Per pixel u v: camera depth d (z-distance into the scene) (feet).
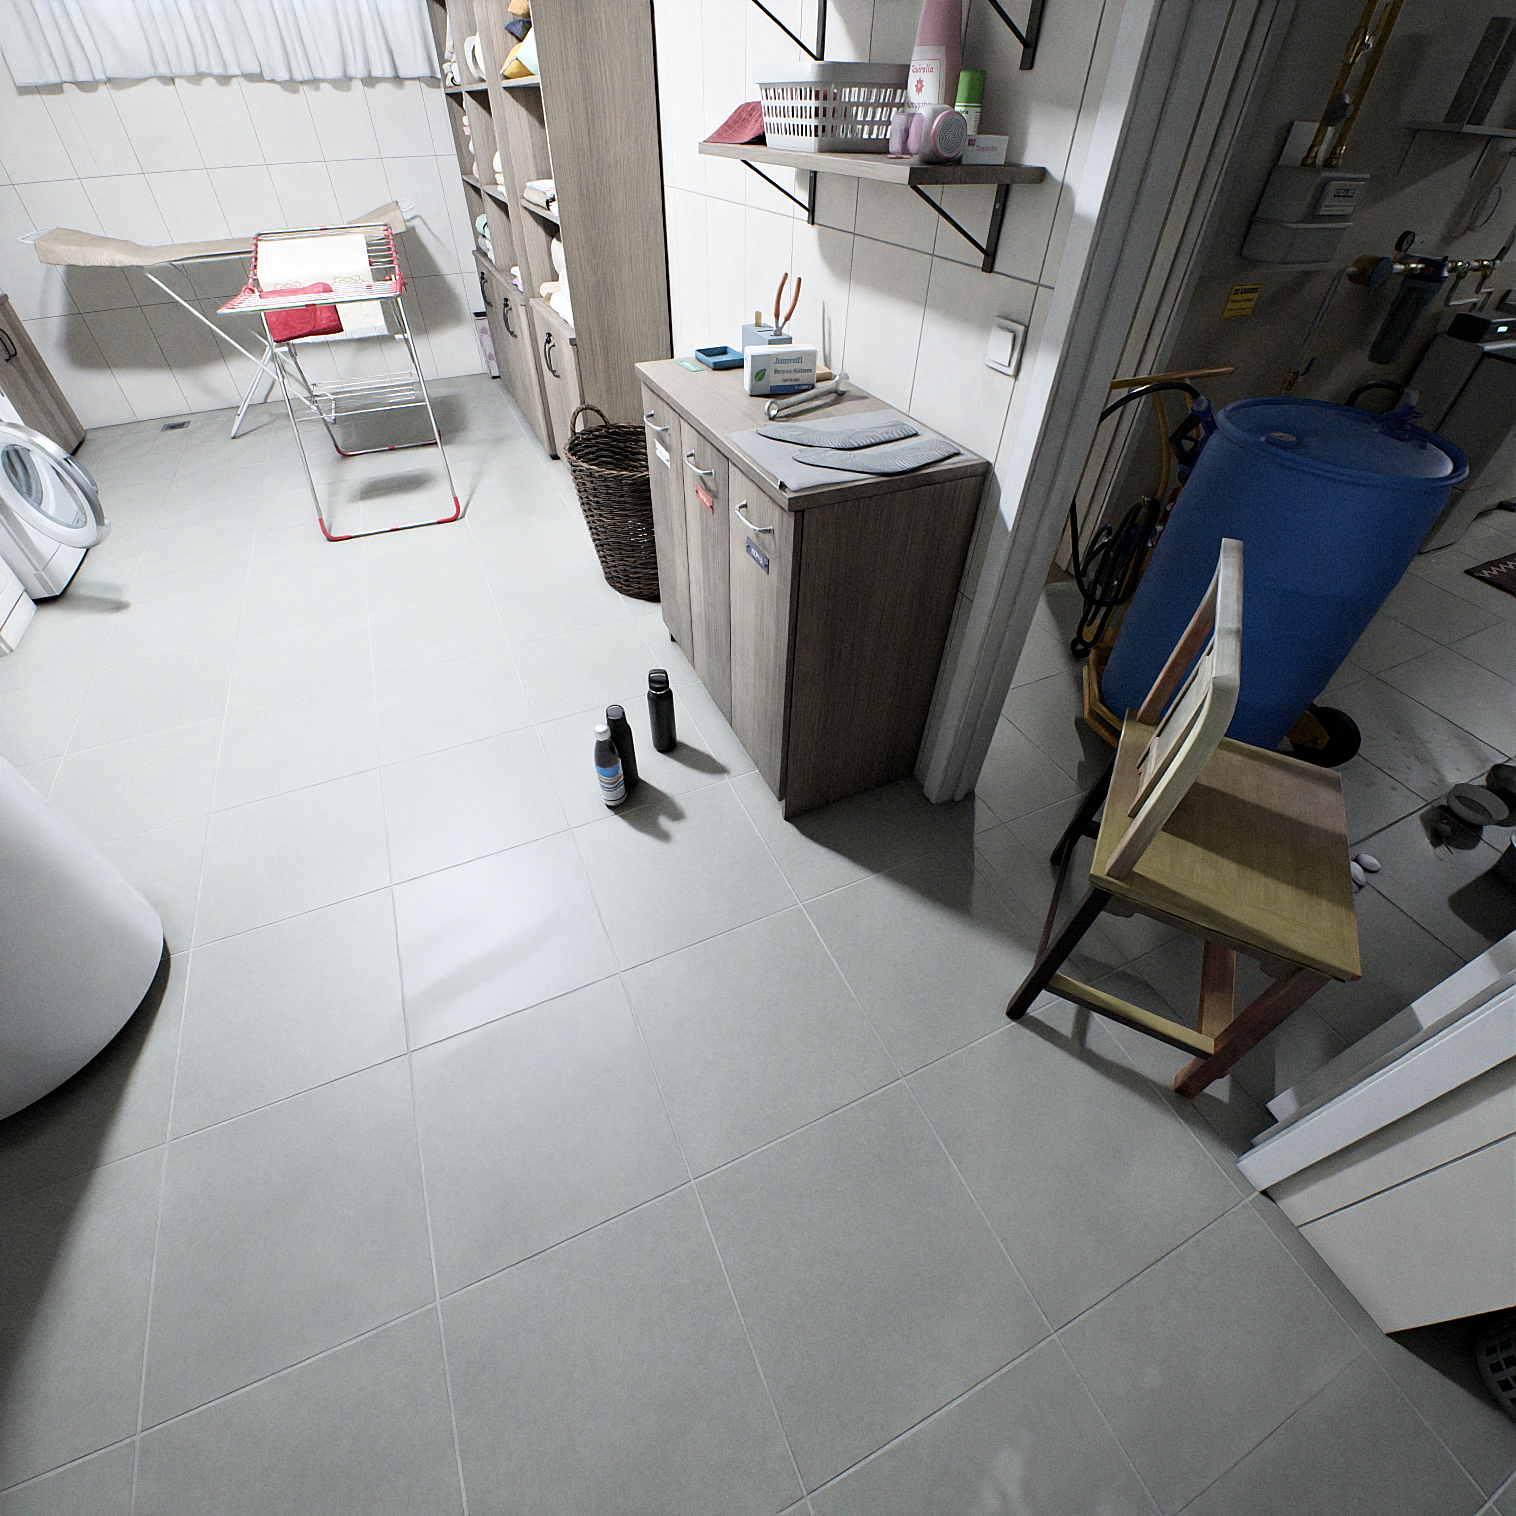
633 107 7.279
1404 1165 3.196
